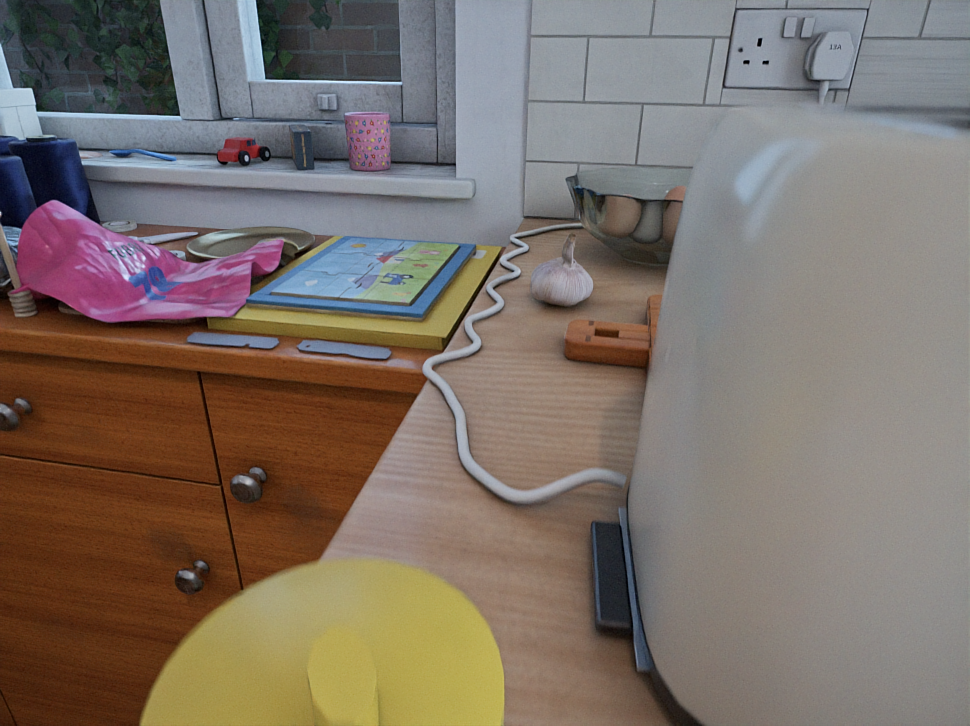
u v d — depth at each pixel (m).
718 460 0.171
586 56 0.807
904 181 0.127
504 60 0.831
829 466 0.148
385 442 0.604
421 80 0.987
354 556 0.284
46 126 1.121
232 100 1.059
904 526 0.145
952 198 0.123
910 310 0.130
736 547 0.170
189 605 0.763
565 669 0.233
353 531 0.299
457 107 0.868
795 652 0.169
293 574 0.153
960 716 0.162
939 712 0.163
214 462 0.658
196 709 0.121
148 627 0.798
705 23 0.766
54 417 0.675
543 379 0.445
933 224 0.125
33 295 0.663
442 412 0.402
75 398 0.657
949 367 0.130
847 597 0.157
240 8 1.001
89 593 0.792
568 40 0.802
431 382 0.439
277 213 0.986
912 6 0.720
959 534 0.142
